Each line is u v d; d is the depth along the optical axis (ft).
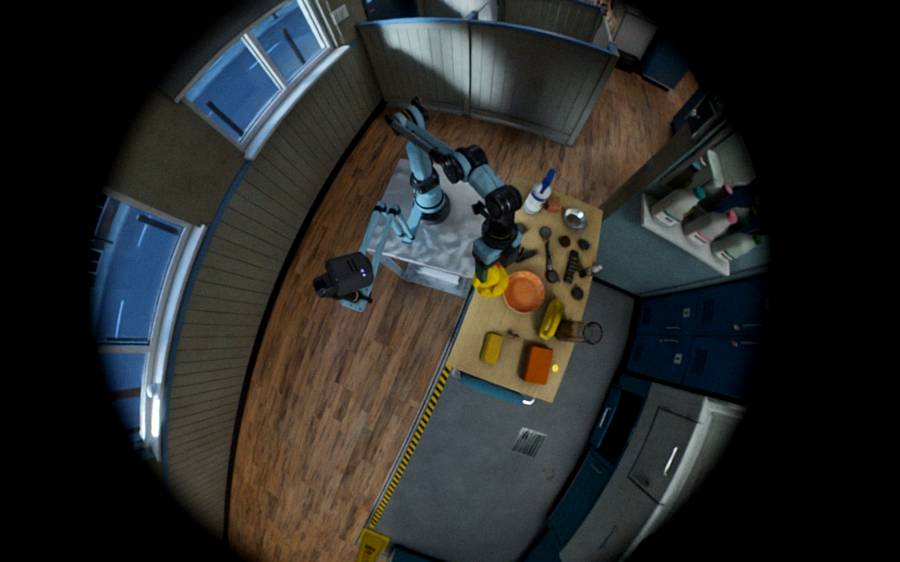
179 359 3.349
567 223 2.616
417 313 5.617
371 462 4.915
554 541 2.931
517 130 6.405
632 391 3.643
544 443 4.480
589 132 6.082
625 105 6.181
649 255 2.975
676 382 2.638
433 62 5.079
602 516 2.396
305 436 5.267
